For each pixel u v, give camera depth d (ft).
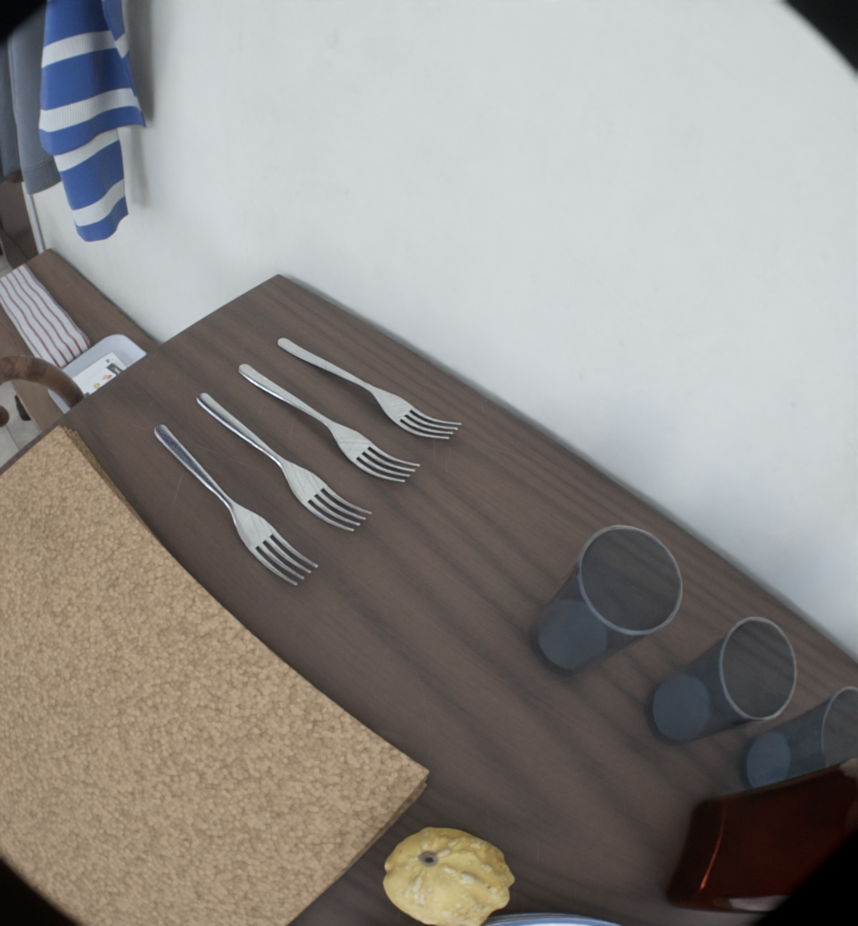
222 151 1.682
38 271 3.601
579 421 1.465
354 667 1.066
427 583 1.208
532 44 0.860
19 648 0.886
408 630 1.133
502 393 1.594
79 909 0.539
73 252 3.522
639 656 1.135
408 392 1.564
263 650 1.011
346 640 1.101
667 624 1.192
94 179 1.783
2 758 0.710
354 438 1.412
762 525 1.220
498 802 0.906
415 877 0.655
